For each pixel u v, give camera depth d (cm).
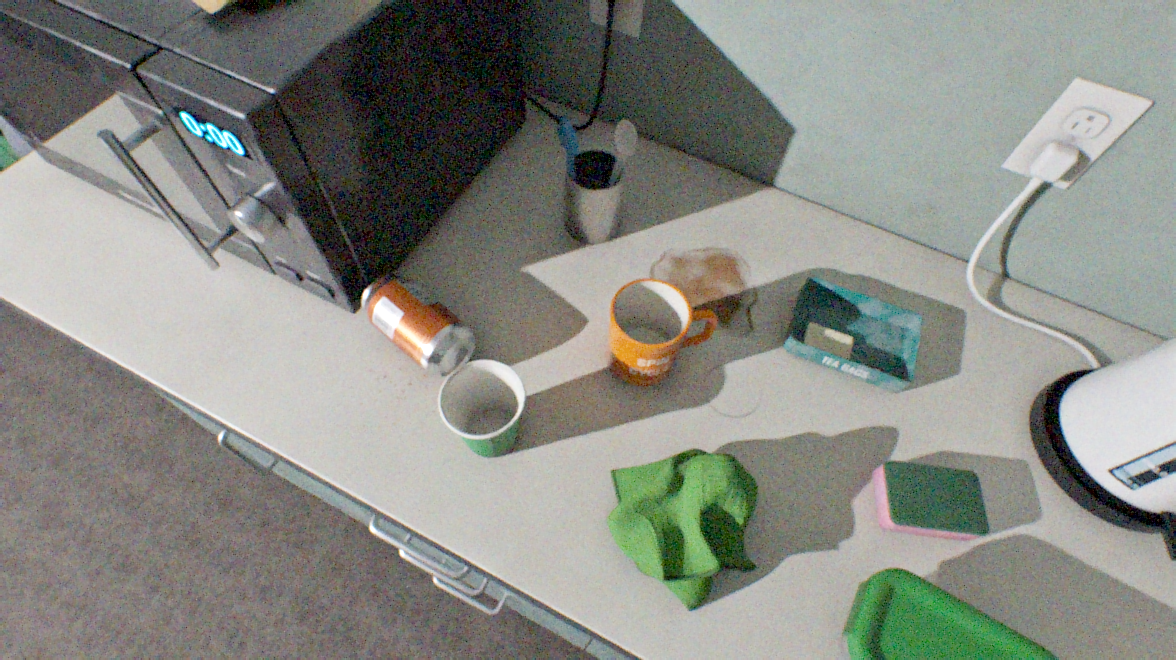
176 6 49.6
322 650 130.6
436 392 64.9
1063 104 59.1
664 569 51.7
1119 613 57.3
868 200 78.4
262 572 137.8
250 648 130.0
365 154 57.3
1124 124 58.0
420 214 70.5
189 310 68.4
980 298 73.8
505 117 79.4
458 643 132.7
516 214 78.2
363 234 62.3
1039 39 56.2
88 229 73.3
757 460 63.0
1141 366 56.4
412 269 72.9
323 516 144.7
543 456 62.0
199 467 149.0
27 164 77.9
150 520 142.1
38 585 133.9
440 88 63.7
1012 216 71.0
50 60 51.6
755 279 75.0
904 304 74.3
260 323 68.0
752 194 82.3
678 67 76.0
